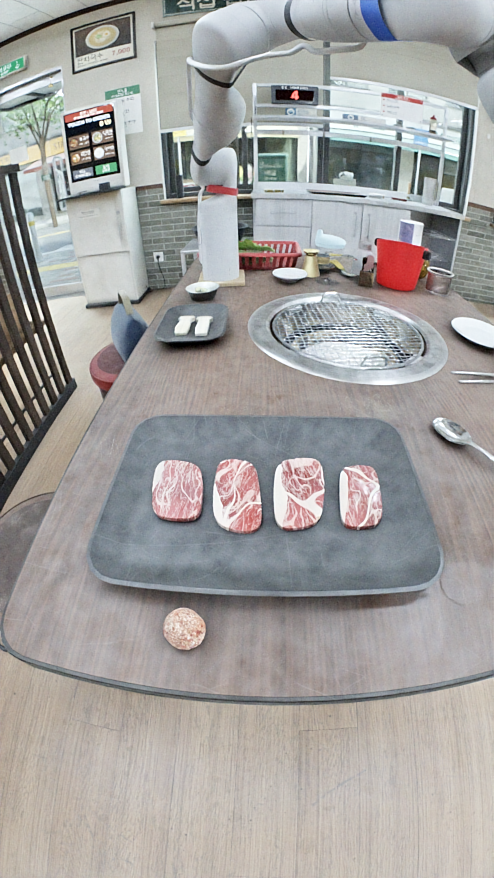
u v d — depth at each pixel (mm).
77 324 2490
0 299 1125
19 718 633
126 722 676
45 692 707
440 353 571
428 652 224
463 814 415
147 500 344
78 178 2098
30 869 285
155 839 438
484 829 359
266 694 211
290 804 521
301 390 489
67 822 434
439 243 2285
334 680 216
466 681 201
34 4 919
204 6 1332
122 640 241
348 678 217
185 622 226
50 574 281
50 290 3067
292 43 1542
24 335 1335
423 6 105
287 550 300
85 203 2155
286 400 472
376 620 250
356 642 238
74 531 319
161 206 2509
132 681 216
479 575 268
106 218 2246
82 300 2924
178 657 233
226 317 636
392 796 504
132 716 690
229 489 345
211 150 542
